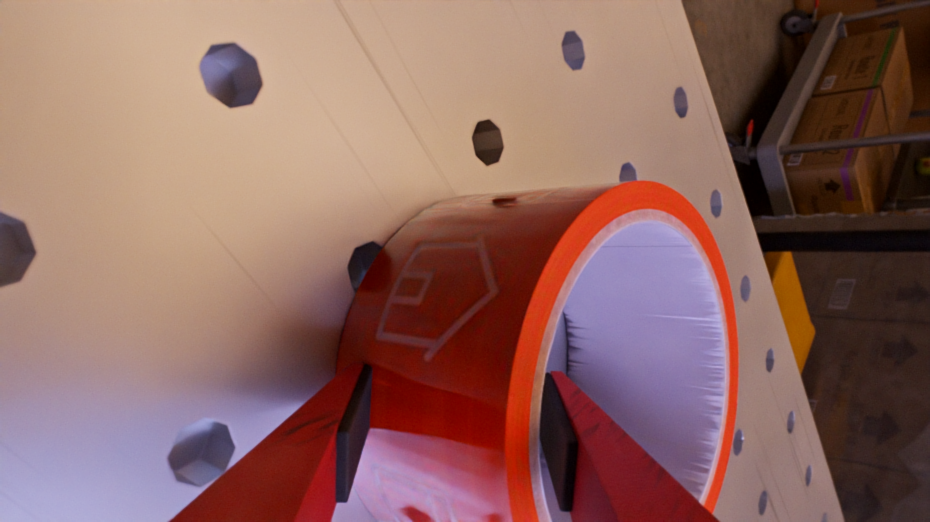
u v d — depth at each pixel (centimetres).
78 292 10.4
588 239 12.1
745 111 207.3
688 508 8.2
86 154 10.5
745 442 30.3
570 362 19.9
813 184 177.8
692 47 25.8
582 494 9.8
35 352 10.0
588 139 20.7
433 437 11.7
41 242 10.1
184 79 11.6
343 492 10.3
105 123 10.7
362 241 14.5
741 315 29.7
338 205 14.0
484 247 12.6
